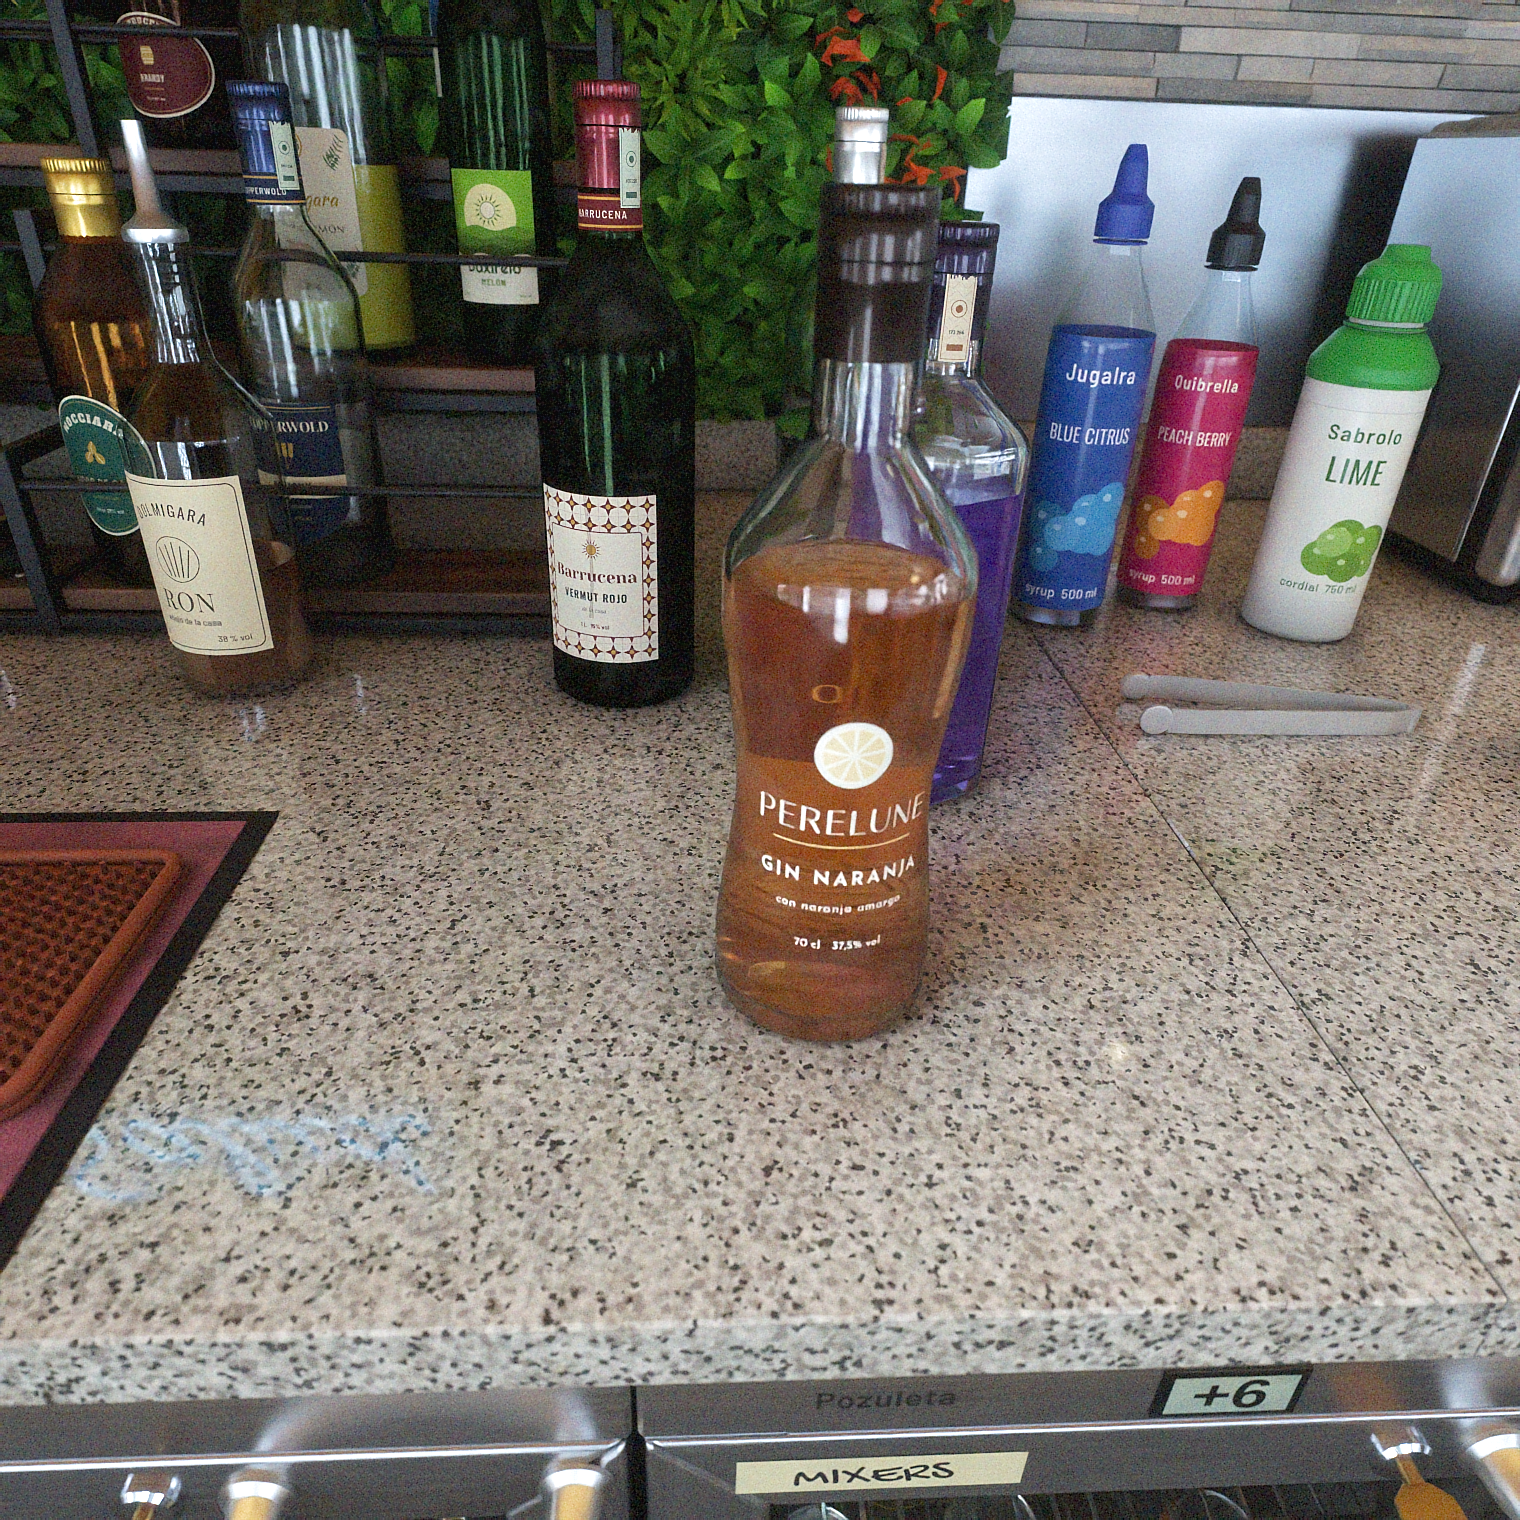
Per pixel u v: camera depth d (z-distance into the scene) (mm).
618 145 501
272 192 603
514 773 553
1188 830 525
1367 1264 317
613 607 586
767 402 1007
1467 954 447
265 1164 336
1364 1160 351
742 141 860
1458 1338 317
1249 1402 365
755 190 889
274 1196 326
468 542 876
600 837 503
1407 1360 360
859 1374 311
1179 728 610
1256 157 925
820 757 332
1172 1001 416
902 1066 381
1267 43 866
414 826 507
